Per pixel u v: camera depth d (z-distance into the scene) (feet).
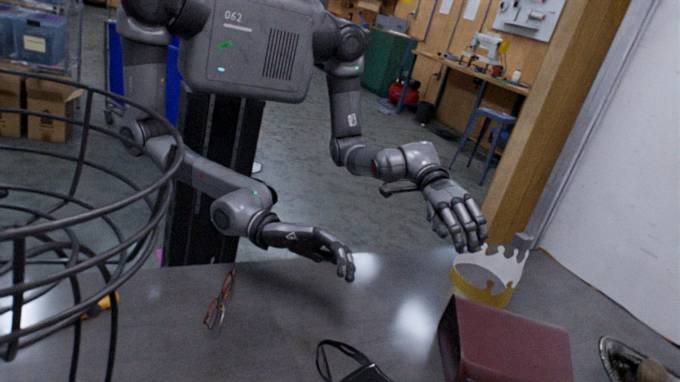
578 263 3.897
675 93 3.302
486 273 3.517
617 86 3.684
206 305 2.398
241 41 3.048
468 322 2.383
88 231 6.753
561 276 3.805
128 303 2.269
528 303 3.261
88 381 1.822
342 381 2.120
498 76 17.494
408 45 22.752
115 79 10.286
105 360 1.931
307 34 3.234
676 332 3.263
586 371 2.704
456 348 2.377
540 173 7.984
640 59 3.532
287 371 2.127
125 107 3.087
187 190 4.041
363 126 16.851
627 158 3.569
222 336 2.225
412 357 2.432
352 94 3.694
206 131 3.857
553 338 2.408
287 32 3.162
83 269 0.600
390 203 10.700
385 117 19.249
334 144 3.885
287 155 11.925
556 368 2.264
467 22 19.998
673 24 3.320
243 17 2.983
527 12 16.995
